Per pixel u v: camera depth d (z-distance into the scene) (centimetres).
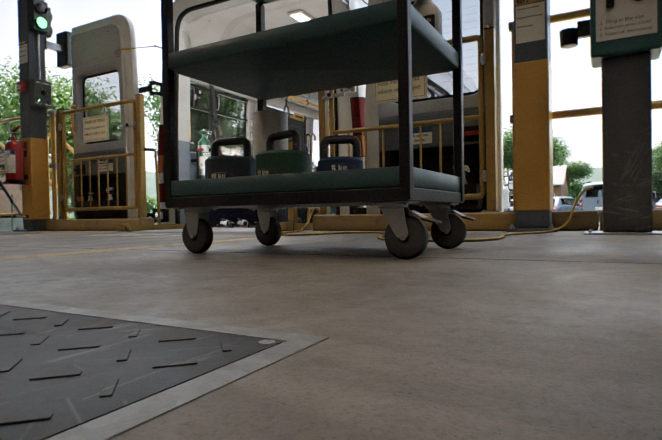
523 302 57.0
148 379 32.1
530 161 248.9
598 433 23.3
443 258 113.1
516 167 252.2
